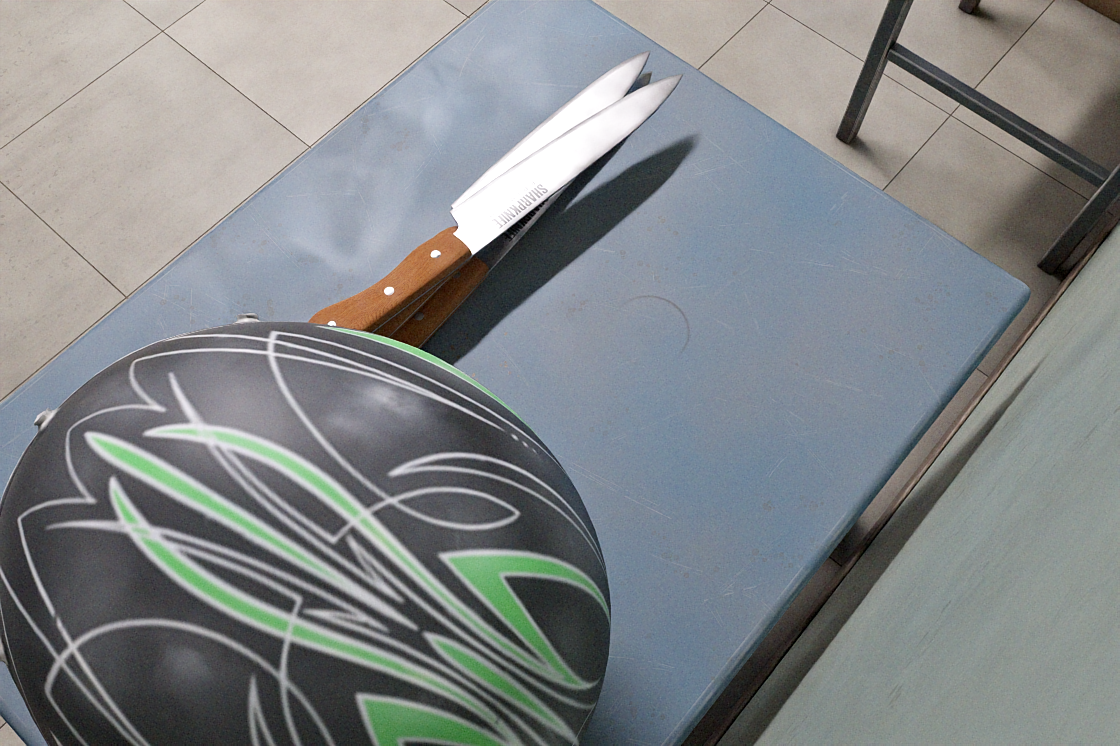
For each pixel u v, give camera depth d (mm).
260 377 399
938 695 277
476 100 778
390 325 659
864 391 675
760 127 767
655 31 1394
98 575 363
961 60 1373
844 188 744
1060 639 214
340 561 365
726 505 641
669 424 664
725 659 601
